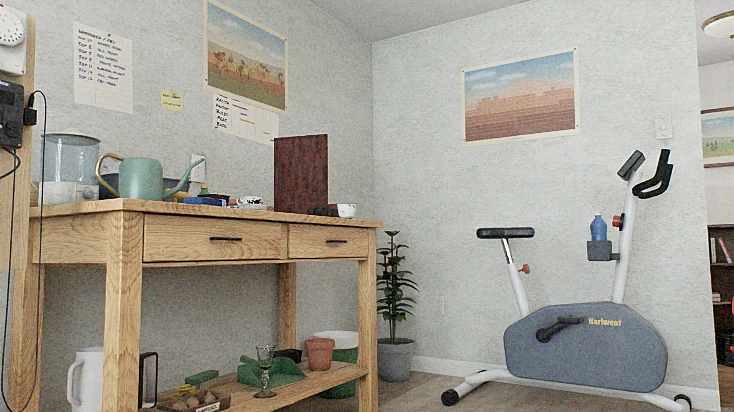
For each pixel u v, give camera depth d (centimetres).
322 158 238.4
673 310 248.5
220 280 226.2
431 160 320.5
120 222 129.6
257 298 244.9
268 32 260.7
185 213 142.1
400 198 330.4
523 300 251.7
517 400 252.8
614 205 264.7
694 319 244.0
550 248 279.8
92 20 183.3
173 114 209.8
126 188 144.9
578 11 280.1
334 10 302.8
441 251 313.1
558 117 281.6
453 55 317.2
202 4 225.8
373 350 227.1
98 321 179.4
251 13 251.5
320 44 298.8
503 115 297.7
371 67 347.2
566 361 236.9
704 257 243.4
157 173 148.9
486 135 302.4
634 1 266.1
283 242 181.6
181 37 215.3
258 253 169.4
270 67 260.4
